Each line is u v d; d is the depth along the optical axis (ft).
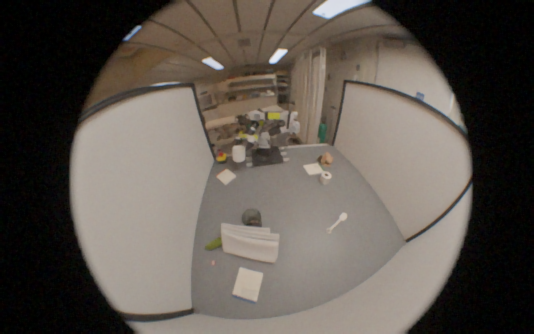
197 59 3.412
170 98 1.013
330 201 1.877
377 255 1.036
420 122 0.580
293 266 1.200
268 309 0.801
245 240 1.220
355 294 0.642
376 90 1.190
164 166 1.063
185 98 1.414
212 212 1.820
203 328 0.347
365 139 1.971
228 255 1.316
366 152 2.033
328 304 0.709
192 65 3.968
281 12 0.931
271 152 2.794
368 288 0.599
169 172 1.162
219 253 1.326
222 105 9.827
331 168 2.518
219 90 9.464
